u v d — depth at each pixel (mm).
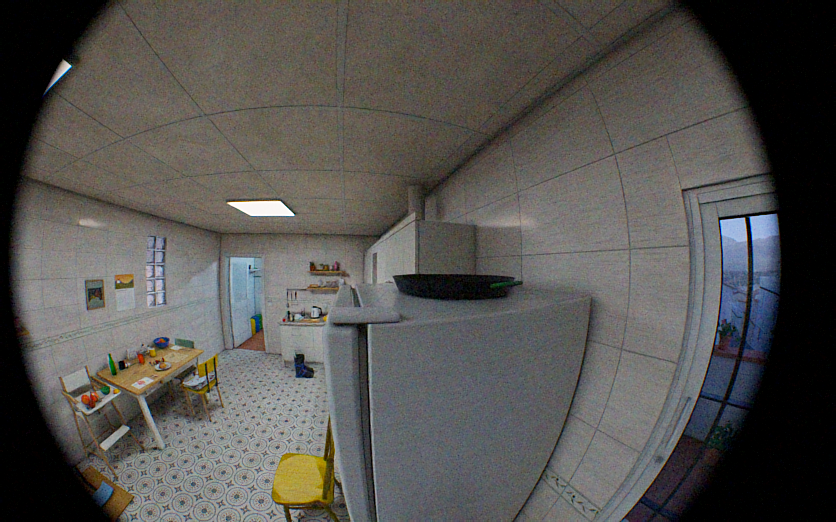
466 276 779
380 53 416
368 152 1013
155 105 339
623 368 281
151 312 1557
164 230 1850
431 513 281
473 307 372
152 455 579
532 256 644
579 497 220
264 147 857
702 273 132
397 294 554
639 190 268
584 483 236
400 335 277
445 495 290
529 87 465
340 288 698
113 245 988
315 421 1939
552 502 289
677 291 184
